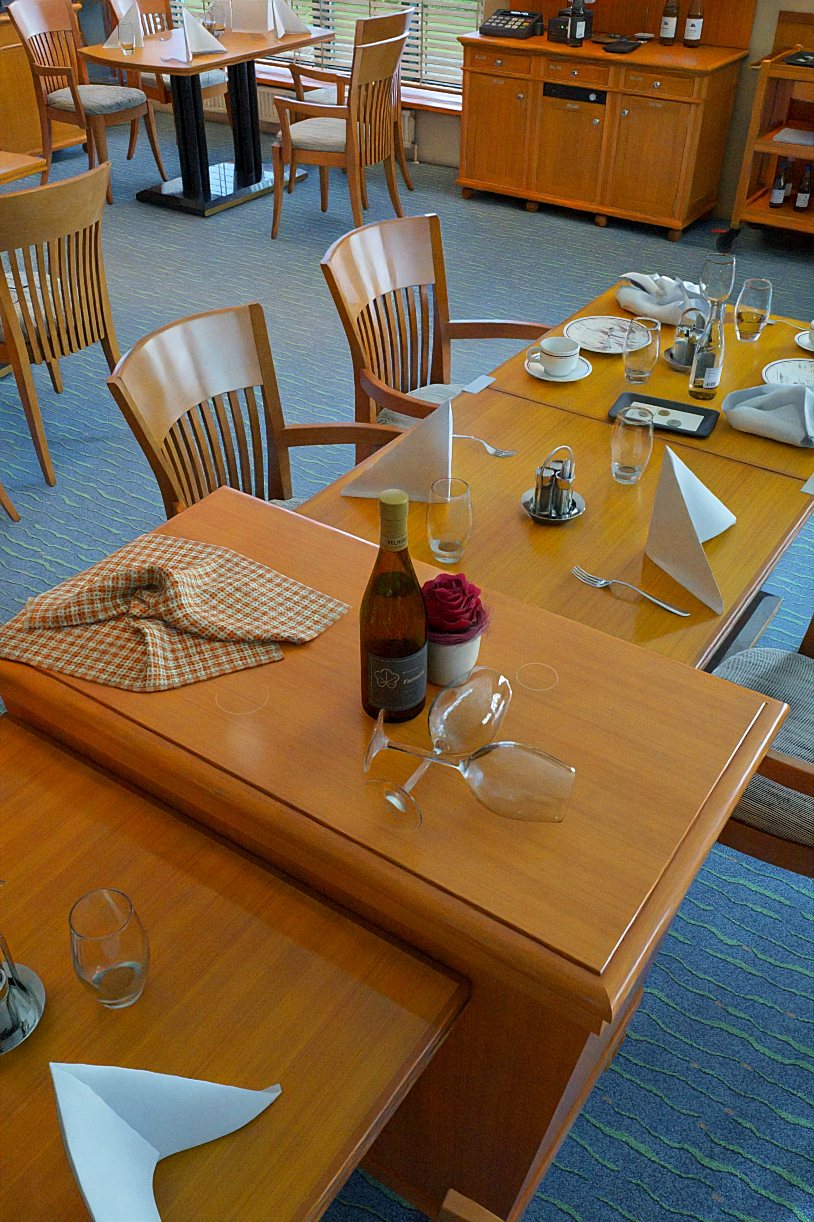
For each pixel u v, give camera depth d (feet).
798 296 15.660
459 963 3.873
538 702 4.470
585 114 17.233
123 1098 3.085
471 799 4.039
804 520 6.441
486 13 18.990
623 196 17.558
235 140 19.542
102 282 11.135
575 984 3.444
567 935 3.562
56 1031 3.687
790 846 5.689
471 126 18.438
